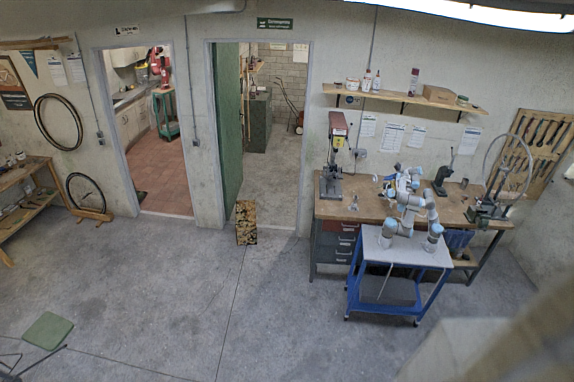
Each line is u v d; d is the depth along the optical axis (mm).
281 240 3173
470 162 2514
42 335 1948
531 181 2500
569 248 2268
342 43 2085
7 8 290
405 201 1778
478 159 2482
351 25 2000
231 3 1308
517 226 2887
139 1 556
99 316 2186
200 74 2315
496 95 2128
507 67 1989
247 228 2948
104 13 451
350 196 2378
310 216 3049
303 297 2561
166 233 3157
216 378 1888
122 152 2938
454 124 2329
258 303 2488
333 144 2113
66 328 2018
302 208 2999
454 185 2585
